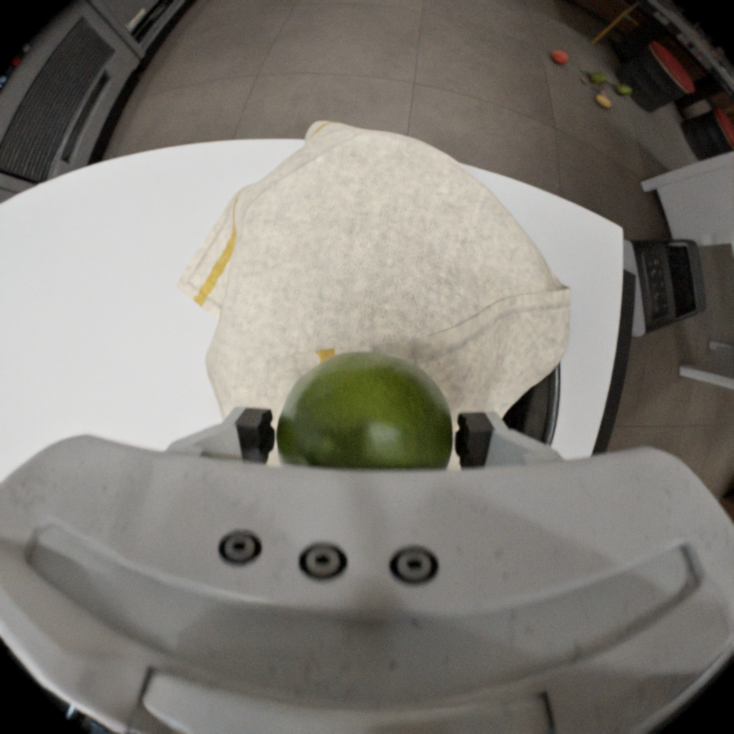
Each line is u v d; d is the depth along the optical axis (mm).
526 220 264
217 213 246
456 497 61
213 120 832
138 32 496
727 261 1052
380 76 848
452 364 171
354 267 177
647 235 992
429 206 184
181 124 820
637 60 614
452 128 896
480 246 188
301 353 185
